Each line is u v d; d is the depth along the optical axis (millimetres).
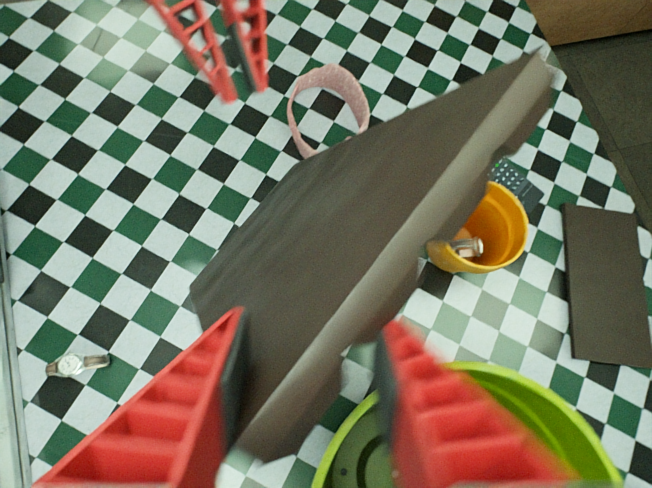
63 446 597
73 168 719
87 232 689
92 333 645
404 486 93
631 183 1819
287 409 107
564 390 706
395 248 116
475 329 719
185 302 675
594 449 405
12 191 695
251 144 772
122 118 757
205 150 757
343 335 112
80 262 674
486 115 125
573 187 827
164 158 744
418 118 178
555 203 812
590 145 863
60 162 719
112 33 806
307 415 111
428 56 881
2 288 634
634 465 683
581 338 718
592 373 721
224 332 121
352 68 849
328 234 162
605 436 692
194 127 768
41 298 651
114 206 708
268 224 275
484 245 730
